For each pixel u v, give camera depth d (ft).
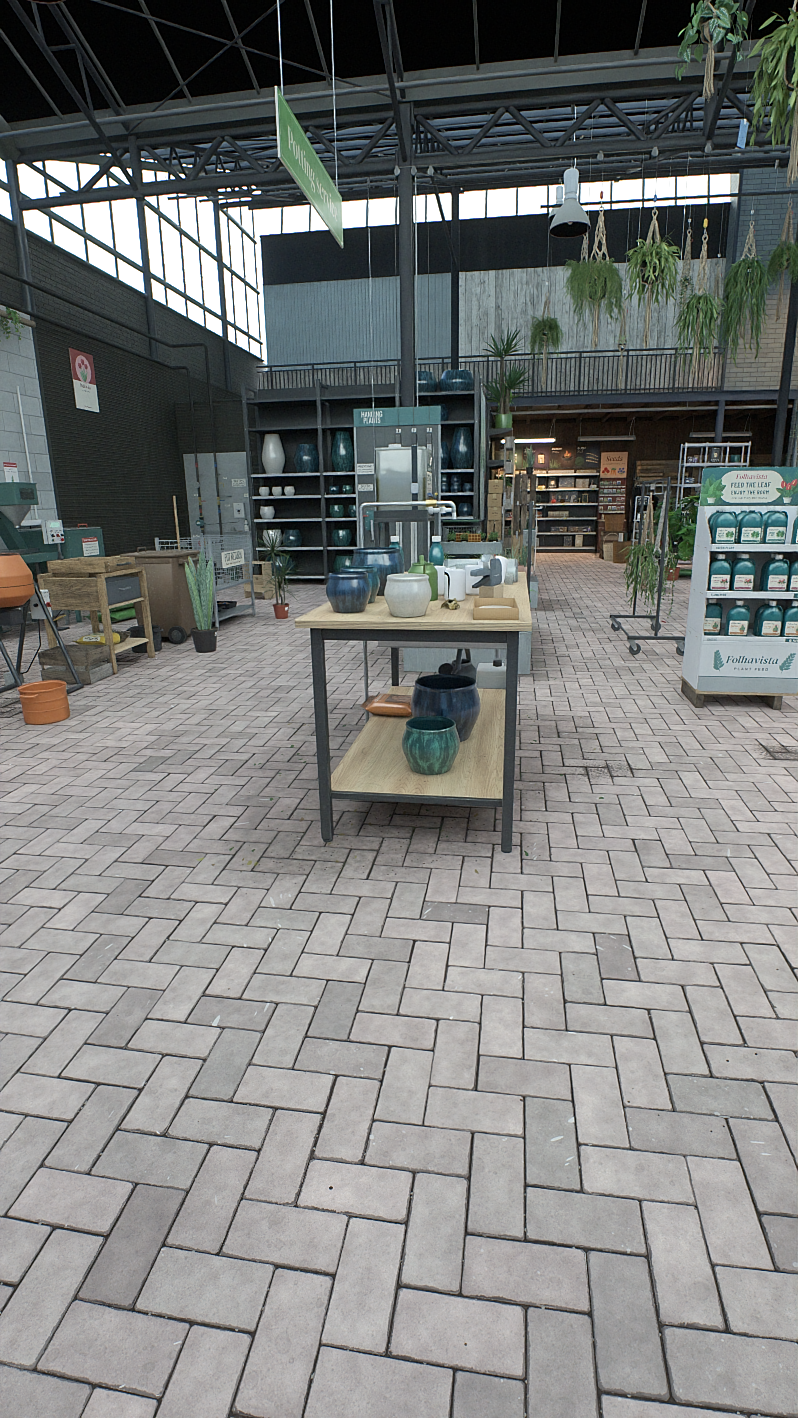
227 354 42.991
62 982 6.070
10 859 8.247
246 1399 3.148
